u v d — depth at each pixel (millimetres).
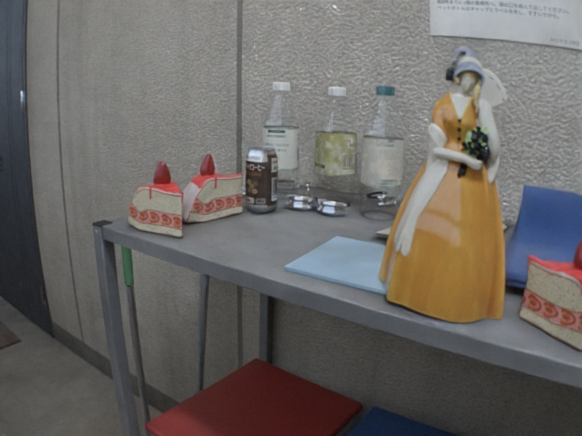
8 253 2215
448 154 390
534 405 780
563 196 524
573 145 641
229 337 1282
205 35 1071
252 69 1014
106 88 1364
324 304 474
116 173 1426
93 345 1828
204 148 1165
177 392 1520
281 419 852
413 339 418
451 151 389
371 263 541
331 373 1089
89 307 1760
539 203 542
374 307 441
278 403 900
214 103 1108
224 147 1123
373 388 1023
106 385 1758
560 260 489
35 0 1551
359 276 504
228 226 697
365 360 1019
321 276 507
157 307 1460
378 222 726
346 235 659
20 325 2180
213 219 726
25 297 2196
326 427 826
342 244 607
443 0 710
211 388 947
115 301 750
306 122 965
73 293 1822
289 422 843
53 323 2045
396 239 440
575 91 613
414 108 812
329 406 888
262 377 989
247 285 534
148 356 1573
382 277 485
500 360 366
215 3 1026
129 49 1255
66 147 1593
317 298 477
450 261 396
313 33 896
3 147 1973
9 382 1708
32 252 1990
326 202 752
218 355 1332
